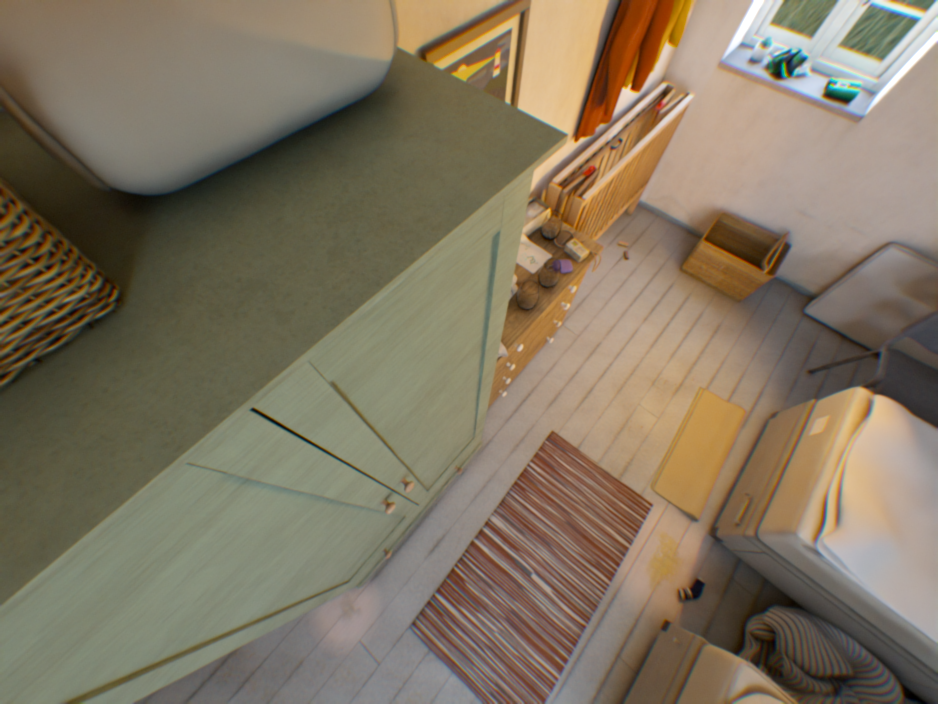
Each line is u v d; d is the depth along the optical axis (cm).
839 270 243.9
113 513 26.4
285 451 46.2
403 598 182.7
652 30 156.5
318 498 67.5
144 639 49.4
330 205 40.1
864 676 161.6
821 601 162.8
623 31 140.2
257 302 34.4
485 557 190.6
